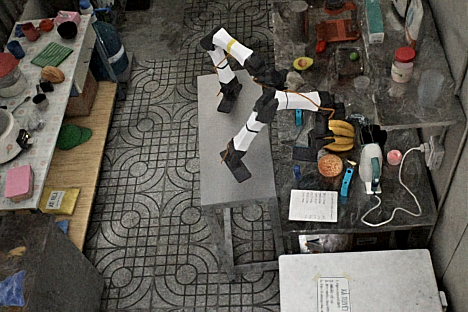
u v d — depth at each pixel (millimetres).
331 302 1924
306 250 2788
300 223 2140
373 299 1909
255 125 2095
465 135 1639
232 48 2209
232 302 2875
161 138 3669
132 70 4141
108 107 3649
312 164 2306
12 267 2234
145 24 4467
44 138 2731
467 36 1593
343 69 2617
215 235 2474
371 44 1907
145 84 4022
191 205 3296
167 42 4281
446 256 1997
